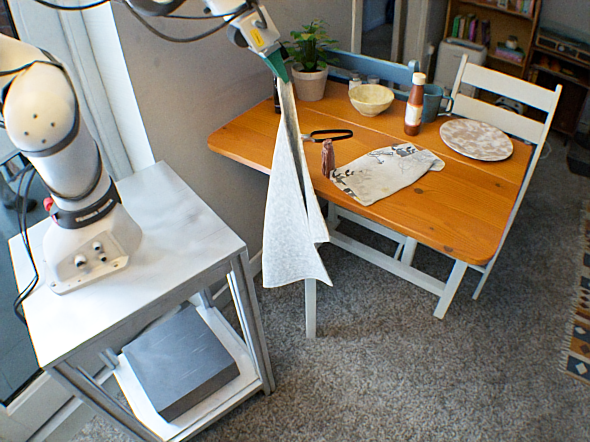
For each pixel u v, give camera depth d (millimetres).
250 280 800
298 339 1407
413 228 764
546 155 2195
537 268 1567
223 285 1479
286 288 1576
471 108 1359
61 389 1173
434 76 2684
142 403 1091
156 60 828
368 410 1198
